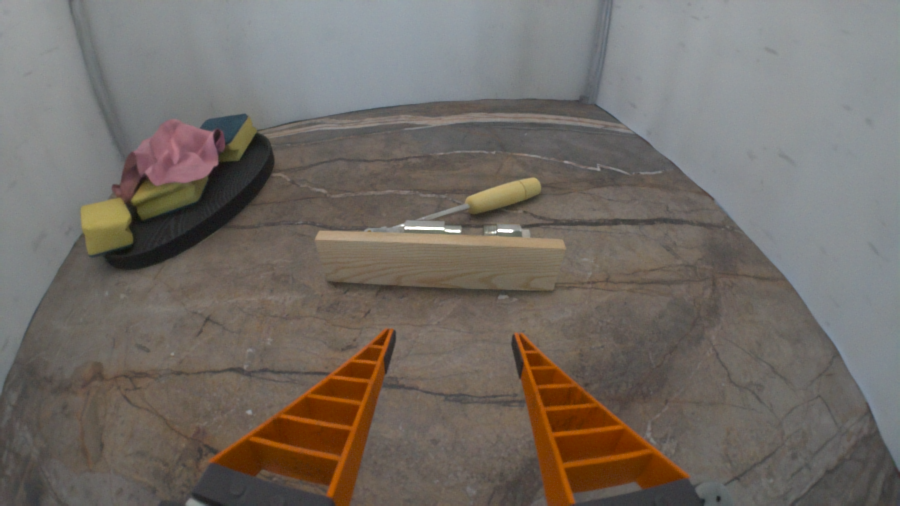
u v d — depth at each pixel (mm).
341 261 315
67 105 327
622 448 89
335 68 605
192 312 298
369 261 313
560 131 610
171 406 218
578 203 436
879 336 155
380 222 404
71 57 305
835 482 115
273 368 261
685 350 267
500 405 244
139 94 480
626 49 591
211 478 60
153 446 186
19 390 163
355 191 453
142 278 329
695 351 264
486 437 225
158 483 163
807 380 210
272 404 236
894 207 133
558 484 74
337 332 292
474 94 715
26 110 220
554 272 310
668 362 260
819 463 139
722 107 394
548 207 427
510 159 517
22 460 107
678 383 243
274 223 405
